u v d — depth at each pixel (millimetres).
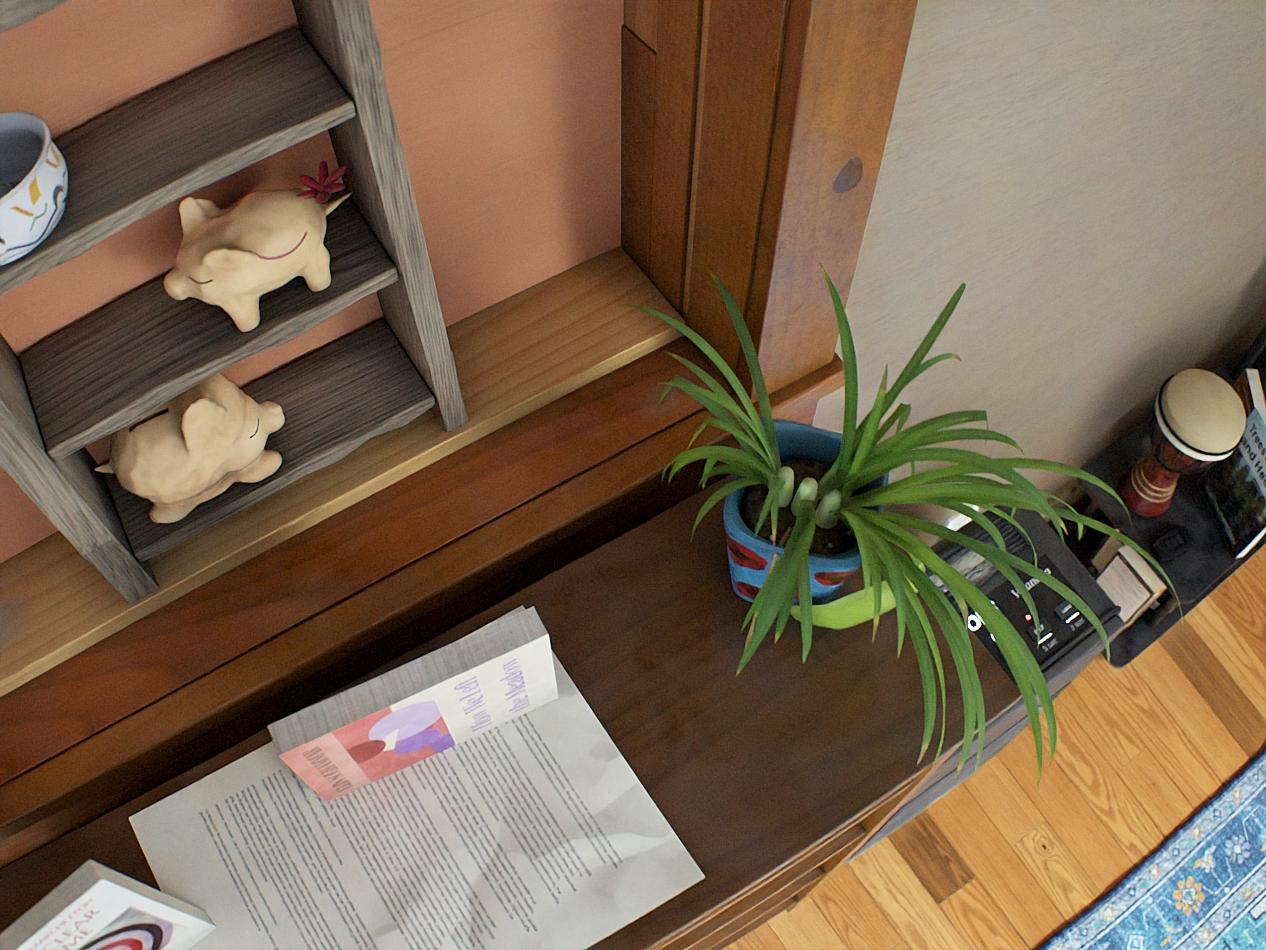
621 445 890
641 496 894
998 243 986
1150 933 1637
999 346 1198
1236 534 1635
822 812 730
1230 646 1912
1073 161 941
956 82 737
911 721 763
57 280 646
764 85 644
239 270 625
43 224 506
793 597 670
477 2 675
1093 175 989
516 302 938
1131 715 1849
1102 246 1147
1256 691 1864
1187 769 1792
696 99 732
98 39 534
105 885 525
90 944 556
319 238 654
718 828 725
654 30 727
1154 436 1562
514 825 725
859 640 795
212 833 714
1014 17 709
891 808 1047
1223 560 1652
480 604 923
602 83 800
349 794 733
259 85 577
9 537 794
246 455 755
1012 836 1745
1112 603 1288
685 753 752
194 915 645
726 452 702
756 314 816
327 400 823
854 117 671
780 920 1683
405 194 644
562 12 721
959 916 1677
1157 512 1681
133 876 695
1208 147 1107
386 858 711
